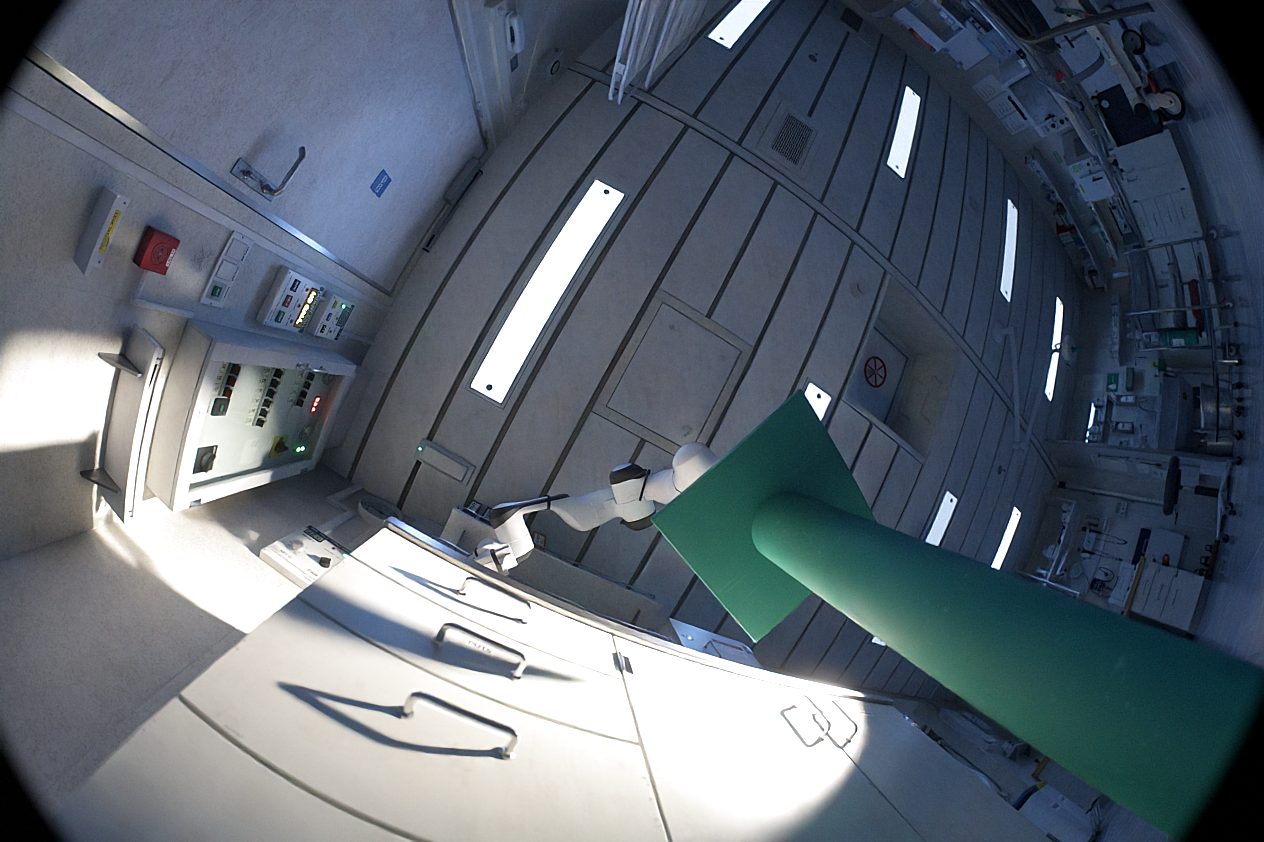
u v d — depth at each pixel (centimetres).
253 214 66.7
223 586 67.5
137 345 44.8
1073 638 14.0
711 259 195.6
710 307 198.6
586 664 55.9
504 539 113.3
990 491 243.8
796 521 53.5
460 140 140.9
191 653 44.6
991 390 237.9
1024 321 245.9
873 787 43.0
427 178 137.9
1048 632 16.2
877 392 265.2
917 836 29.4
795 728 58.9
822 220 205.2
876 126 210.6
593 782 32.2
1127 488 179.2
